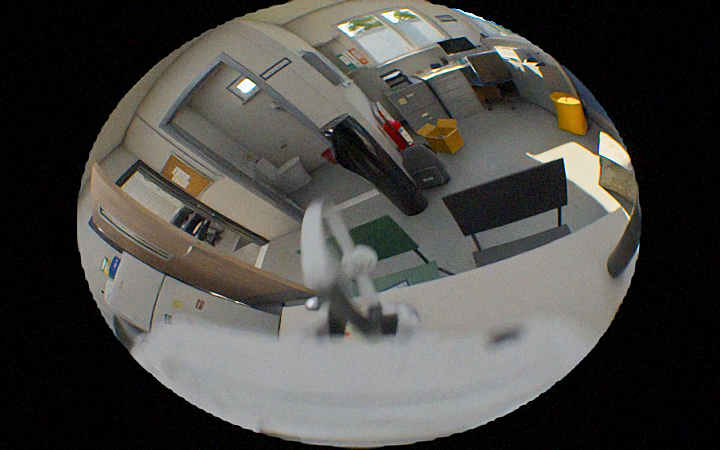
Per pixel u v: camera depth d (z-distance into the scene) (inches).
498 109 79.33
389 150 70.41
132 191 133.64
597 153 37.41
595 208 33.60
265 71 45.20
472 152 72.03
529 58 37.58
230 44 33.34
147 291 37.33
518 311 14.71
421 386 2.01
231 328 52.71
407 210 67.24
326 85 51.18
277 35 40.69
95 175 22.06
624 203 25.54
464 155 73.47
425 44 74.25
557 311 12.23
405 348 2.98
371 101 104.04
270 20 44.01
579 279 12.44
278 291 66.46
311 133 124.08
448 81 73.74
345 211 91.99
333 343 3.19
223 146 113.81
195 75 40.39
